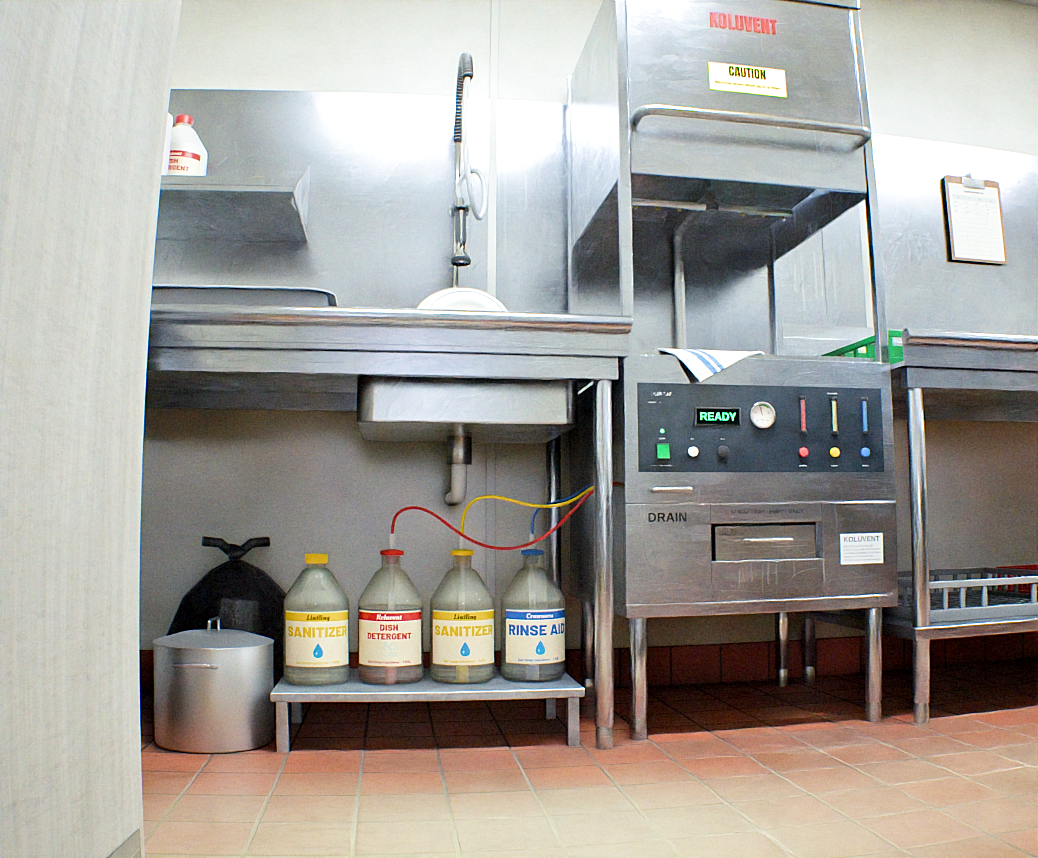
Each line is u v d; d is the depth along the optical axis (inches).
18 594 17.17
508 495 106.03
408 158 108.71
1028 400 108.22
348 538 102.50
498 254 109.11
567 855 50.30
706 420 81.78
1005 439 117.72
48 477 18.74
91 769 20.36
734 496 81.57
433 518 104.33
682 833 53.78
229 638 74.76
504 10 113.13
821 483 83.10
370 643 78.38
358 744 76.85
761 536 81.97
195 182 87.46
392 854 50.10
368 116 108.51
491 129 110.78
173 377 88.72
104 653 21.67
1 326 16.53
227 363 74.18
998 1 126.78
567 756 73.54
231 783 63.20
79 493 20.43
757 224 110.87
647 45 85.68
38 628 18.02
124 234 23.08
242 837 51.76
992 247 120.01
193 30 106.26
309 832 53.38
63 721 18.99
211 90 105.72
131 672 23.52
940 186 120.56
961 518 115.26
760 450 82.46
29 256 17.63
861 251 117.19
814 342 113.20
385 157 108.26
